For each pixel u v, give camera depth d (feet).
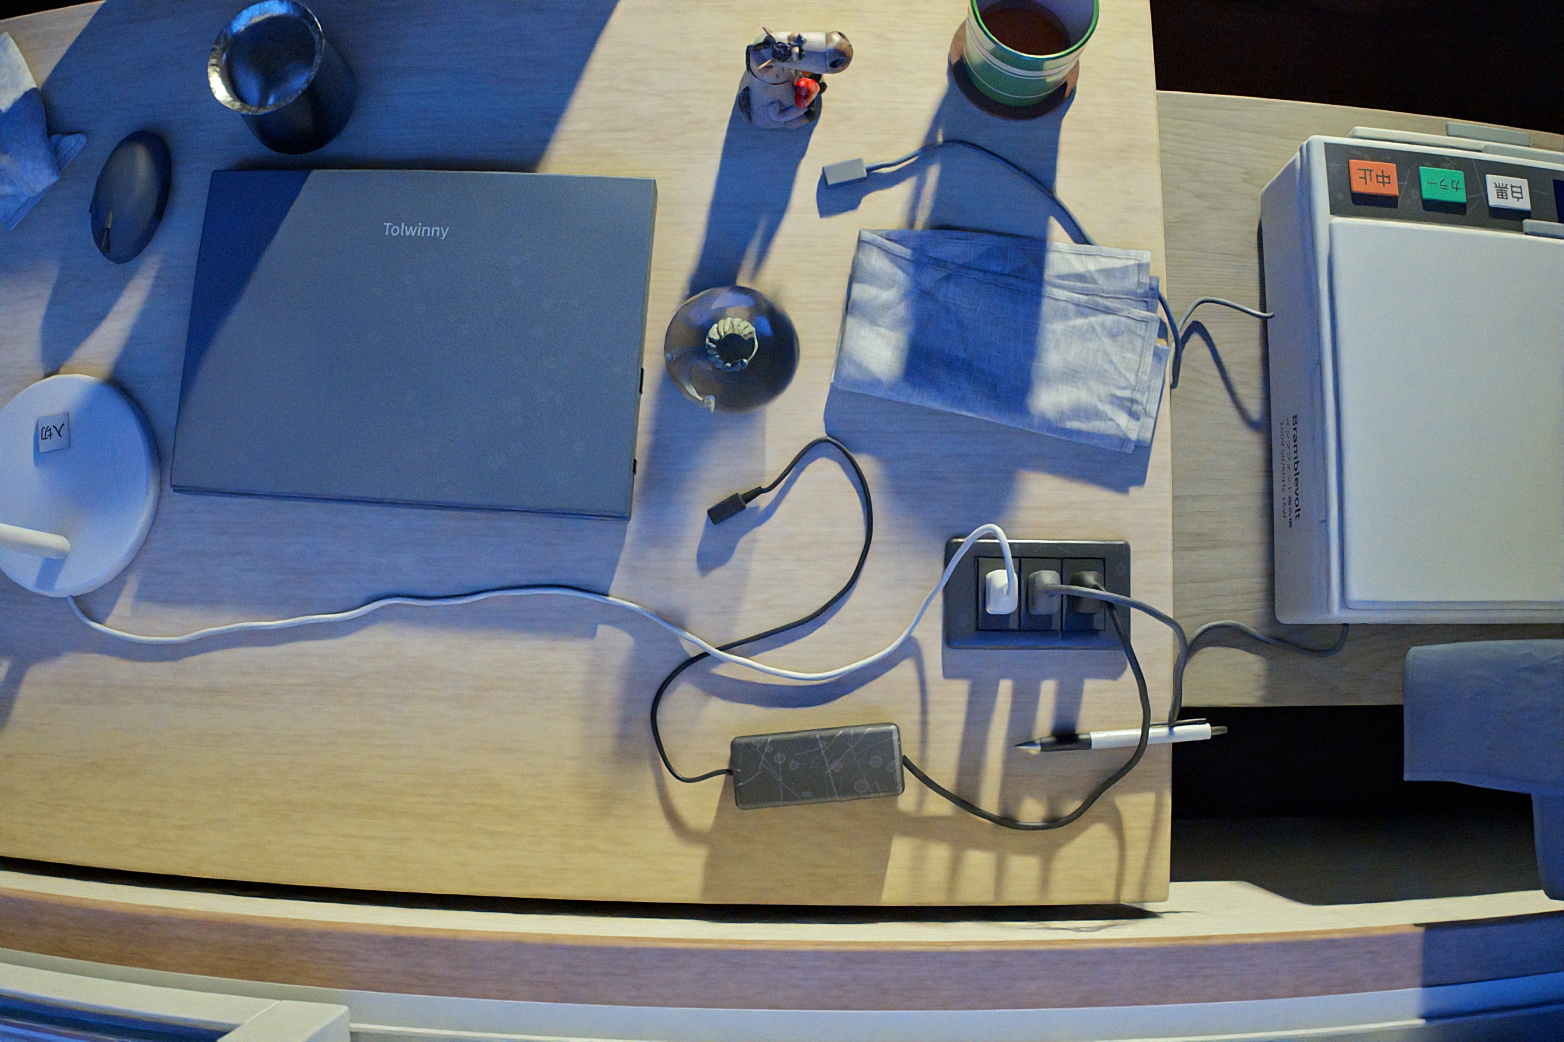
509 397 3.040
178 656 3.078
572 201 3.075
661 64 3.185
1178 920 3.015
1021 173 3.148
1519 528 2.989
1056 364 3.097
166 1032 2.161
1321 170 3.113
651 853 3.042
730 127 3.172
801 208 3.156
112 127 3.183
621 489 3.023
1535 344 3.024
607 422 3.035
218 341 3.053
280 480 3.027
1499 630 3.468
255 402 3.041
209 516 3.104
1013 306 3.108
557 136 3.172
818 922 3.042
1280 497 3.397
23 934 2.380
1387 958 2.374
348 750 3.061
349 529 3.100
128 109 3.186
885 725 2.979
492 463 3.028
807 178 3.161
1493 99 5.619
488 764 3.058
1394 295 3.032
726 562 3.092
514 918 2.990
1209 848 4.288
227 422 3.038
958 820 3.047
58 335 3.140
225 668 3.076
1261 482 3.500
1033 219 3.153
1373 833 4.532
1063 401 3.086
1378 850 4.080
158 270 3.151
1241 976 2.374
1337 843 4.301
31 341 3.140
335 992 2.370
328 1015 2.258
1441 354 3.021
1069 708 3.065
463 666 3.076
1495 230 3.103
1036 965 2.378
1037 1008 2.371
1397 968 2.372
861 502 3.102
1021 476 3.106
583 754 3.060
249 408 3.040
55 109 3.189
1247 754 5.396
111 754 3.060
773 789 2.962
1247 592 3.478
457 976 2.378
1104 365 3.097
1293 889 3.396
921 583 3.088
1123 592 3.063
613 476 3.025
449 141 3.172
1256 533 3.490
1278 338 3.404
